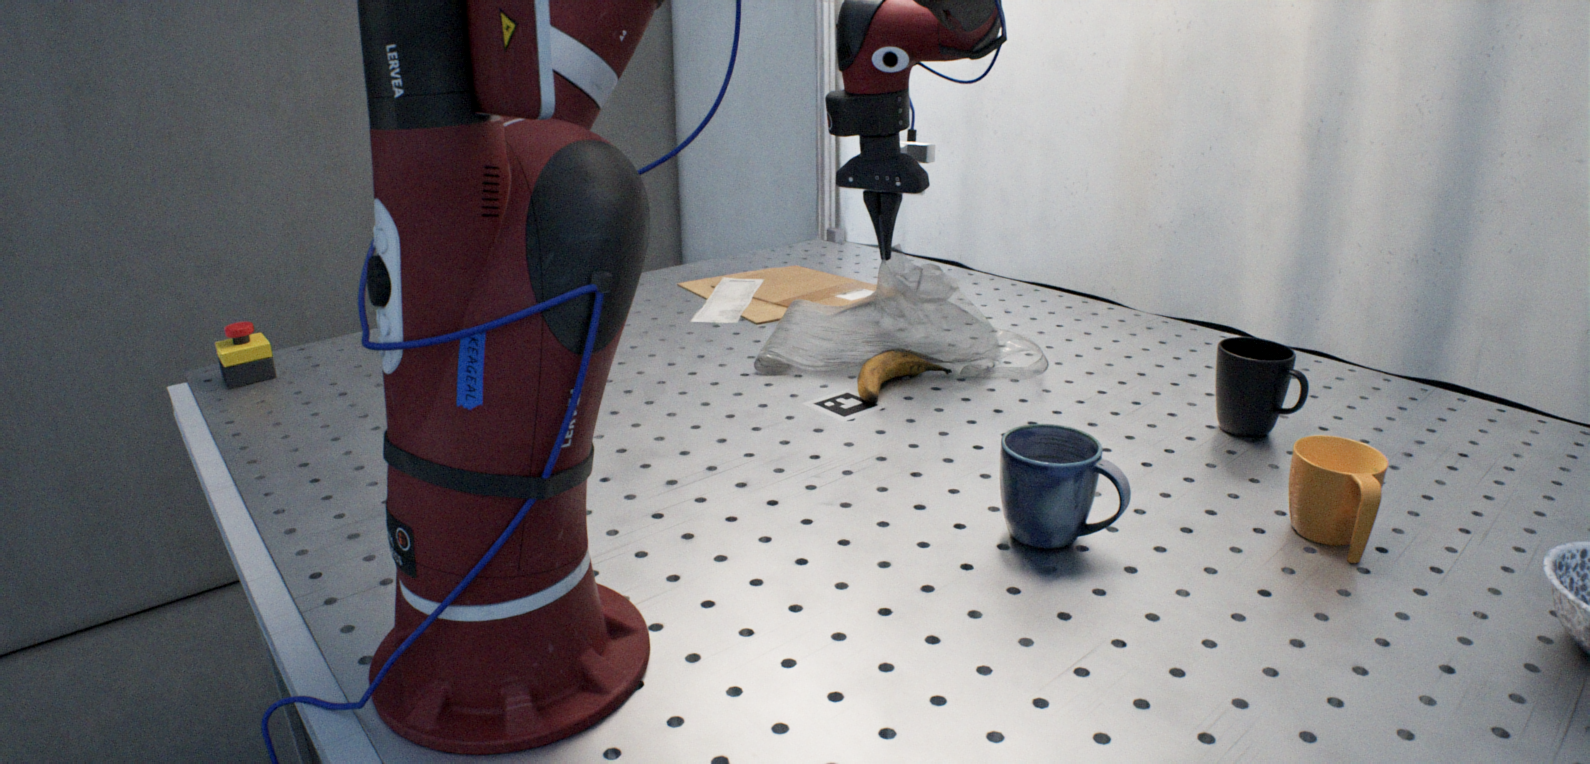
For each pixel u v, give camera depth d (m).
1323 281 1.305
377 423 1.114
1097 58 1.506
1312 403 1.142
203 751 1.654
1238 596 0.746
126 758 1.622
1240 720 0.605
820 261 1.875
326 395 1.206
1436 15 1.088
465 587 0.577
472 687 0.607
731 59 0.789
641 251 0.598
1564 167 1.029
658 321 1.500
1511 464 0.959
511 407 0.553
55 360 1.837
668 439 1.066
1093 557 0.813
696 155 2.672
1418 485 0.920
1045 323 1.471
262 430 1.094
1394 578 0.758
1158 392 1.187
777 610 0.748
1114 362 1.295
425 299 0.540
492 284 0.549
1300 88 1.250
